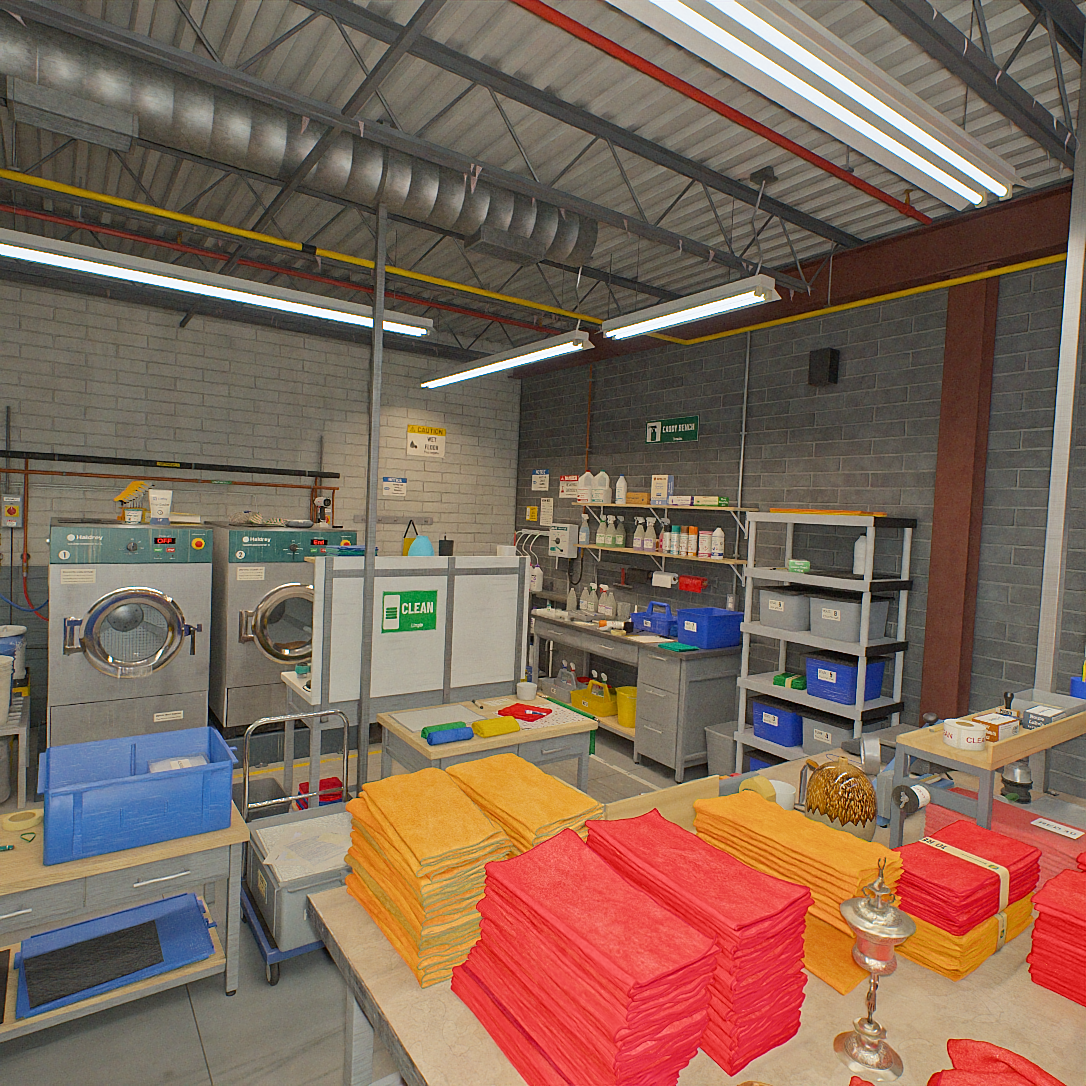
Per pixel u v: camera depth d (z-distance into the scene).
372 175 3.132
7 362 5.051
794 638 4.204
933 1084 1.097
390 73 2.874
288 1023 2.423
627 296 5.584
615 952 1.077
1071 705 2.289
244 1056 2.272
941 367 3.977
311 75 2.854
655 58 2.691
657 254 4.651
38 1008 2.222
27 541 5.181
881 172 3.502
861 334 4.374
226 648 4.588
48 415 5.209
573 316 4.518
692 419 5.521
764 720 4.416
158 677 4.367
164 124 2.694
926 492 4.035
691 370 5.544
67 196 3.216
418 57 2.638
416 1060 1.143
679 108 3.005
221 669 4.713
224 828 2.516
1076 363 2.371
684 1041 1.089
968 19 2.374
